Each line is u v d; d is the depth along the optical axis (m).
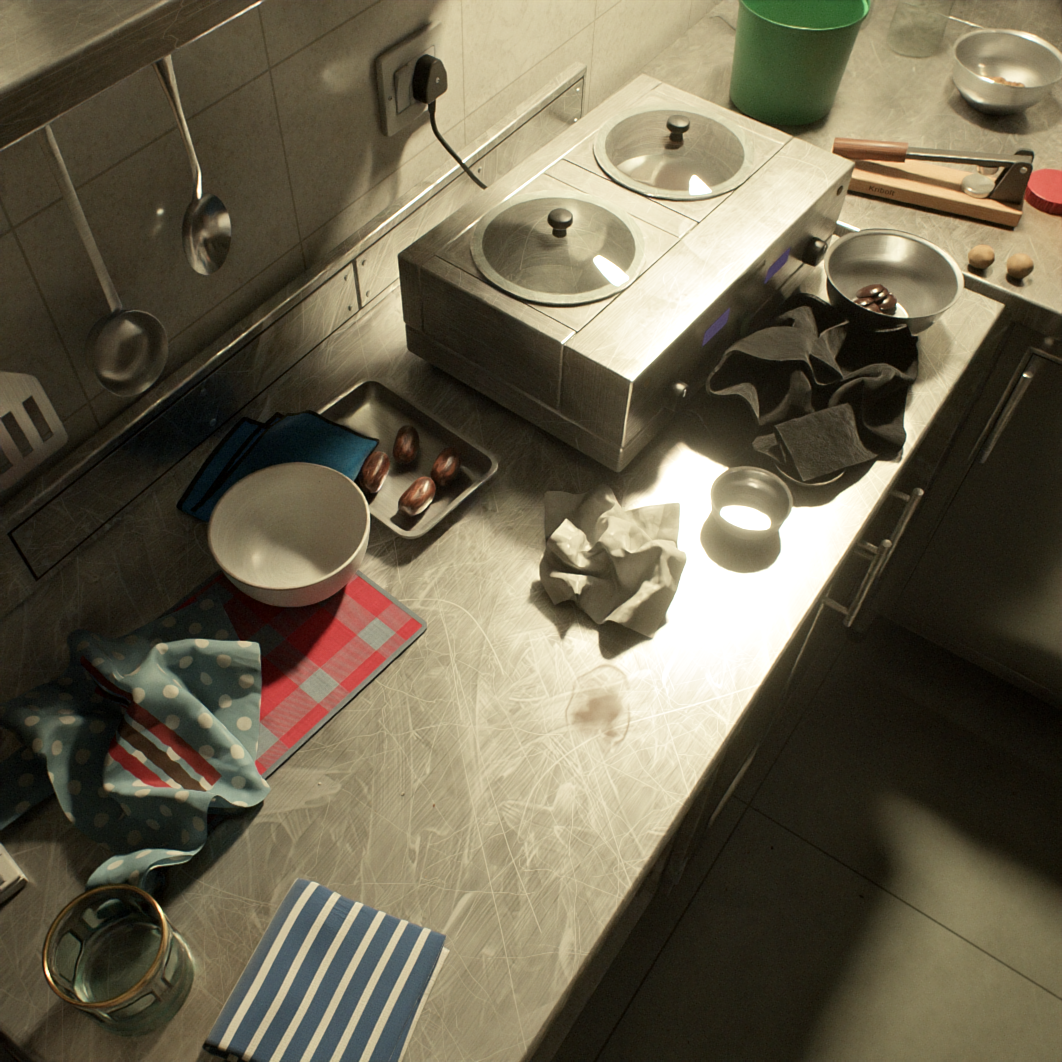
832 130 1.531
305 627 1.007
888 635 2.055
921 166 1.439
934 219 1.411
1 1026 0.756
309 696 0.964
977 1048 1.615
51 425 0.937
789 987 1.662
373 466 1.095
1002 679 2.002
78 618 1.012
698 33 1.686
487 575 1.052
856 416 1.154
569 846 0.888
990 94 1.509
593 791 0.918
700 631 1.018
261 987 0.799
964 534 1.656
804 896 1.748
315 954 0.824
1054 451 1.459
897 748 1.912
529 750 0.940
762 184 1.198
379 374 1.216
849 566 1.433
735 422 1.148
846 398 1.146
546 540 1.079
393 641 1.000
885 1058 1.604
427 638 1.007
